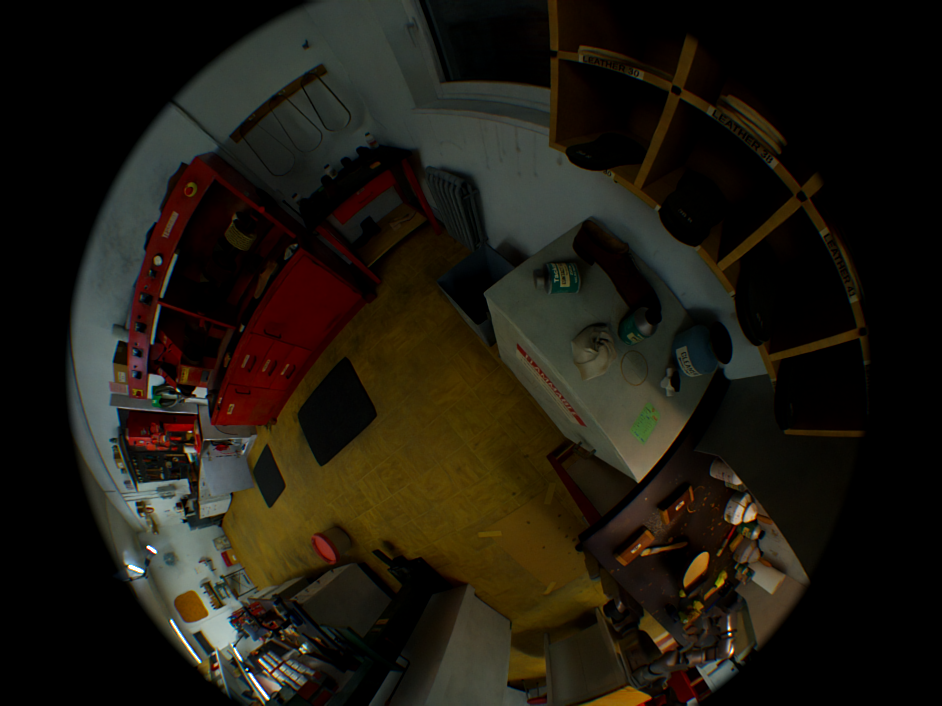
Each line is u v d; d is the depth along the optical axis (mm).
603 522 380
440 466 1355
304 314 1176
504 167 596
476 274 1145
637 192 153
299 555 1485
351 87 377
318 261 985
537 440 1270
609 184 349
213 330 838
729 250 92
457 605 926
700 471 320
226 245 586
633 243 444
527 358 616
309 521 1503
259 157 421
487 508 1258
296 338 1260
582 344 419
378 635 521
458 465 1336
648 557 310
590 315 449
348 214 941
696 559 188
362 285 1622
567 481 753
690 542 275
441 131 579
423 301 1541
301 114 367
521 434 1294
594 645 506
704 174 109
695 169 118
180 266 390
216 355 954
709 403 343
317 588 809
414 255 1628
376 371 1535
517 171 571
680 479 336
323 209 824
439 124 536
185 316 600
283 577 1506
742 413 227
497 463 1294
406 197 1534
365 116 641
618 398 412
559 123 144
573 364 443
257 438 1801
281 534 1574
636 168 151
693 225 106
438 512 1310
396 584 1257
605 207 429
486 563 1184
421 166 1002
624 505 372
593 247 403
